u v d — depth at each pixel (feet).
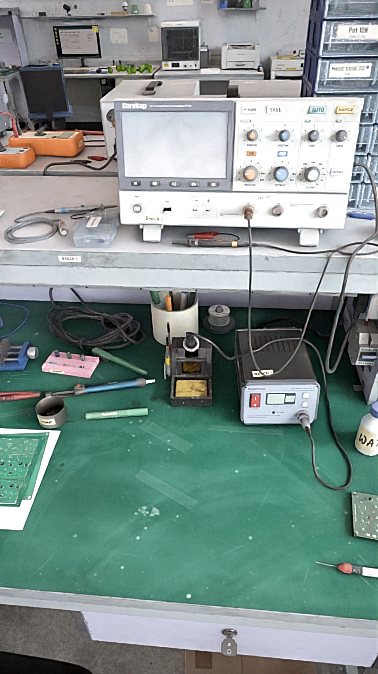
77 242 2.669
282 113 2.250
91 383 3.328
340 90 2.581
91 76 16.742
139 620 2.335
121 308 4.106
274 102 2.240
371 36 2.405
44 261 2.641
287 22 17.248
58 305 4.168
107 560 2.290
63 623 4.473
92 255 2.589
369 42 2.421
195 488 2.609
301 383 2.805
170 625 2.337
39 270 2.685
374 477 2.643
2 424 3.029
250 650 2.441
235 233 2.721
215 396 3.195
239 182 2.416
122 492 2.599
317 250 2.523
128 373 3.406
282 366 2.947
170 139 2.373
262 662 4.157
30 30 18.161
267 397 2.845
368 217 2.824
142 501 2.550
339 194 2.393
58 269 2.669
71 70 17.304
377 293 2.575
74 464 2.760
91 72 17.223
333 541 2.344
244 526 2.419
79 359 3.486
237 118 2.288
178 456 2.791
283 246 2.571
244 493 2.577
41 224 2.888
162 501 2.548
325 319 3.903
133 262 2.592
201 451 2.817
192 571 2.238
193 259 2.546
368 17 2.360
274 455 2.781
